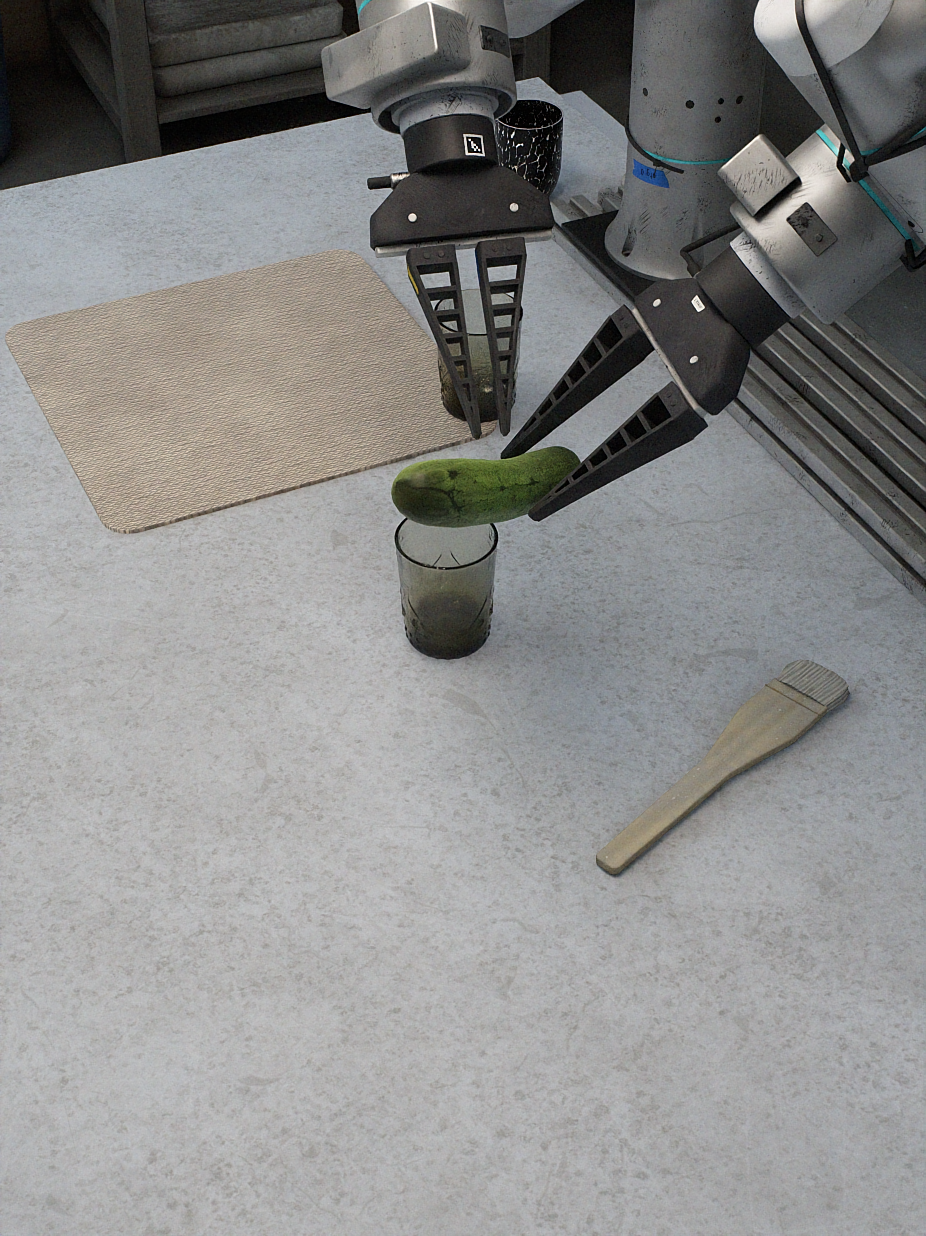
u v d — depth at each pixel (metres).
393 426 1.772
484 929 1.320
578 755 1.448
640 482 1.710
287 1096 1.217
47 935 1.318
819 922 1.323
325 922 1.326
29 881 1.356
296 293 1.952
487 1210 1.154
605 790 1.420
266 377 1.835
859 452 1.673
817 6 1.016
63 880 1.356
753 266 1.206
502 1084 1.223
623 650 1.539
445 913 1.331
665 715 1.481
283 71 3.819
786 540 1.646
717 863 1.365
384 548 1.641
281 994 1.279
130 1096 1.218
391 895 1.344
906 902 1.336
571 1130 1.197
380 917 1.329
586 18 4.414
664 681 1.511
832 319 1.219
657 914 1.329
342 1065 1.235
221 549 1.641
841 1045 1.244
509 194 1.281
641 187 1.857
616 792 1.419
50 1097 1.218
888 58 1.023
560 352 1.872
